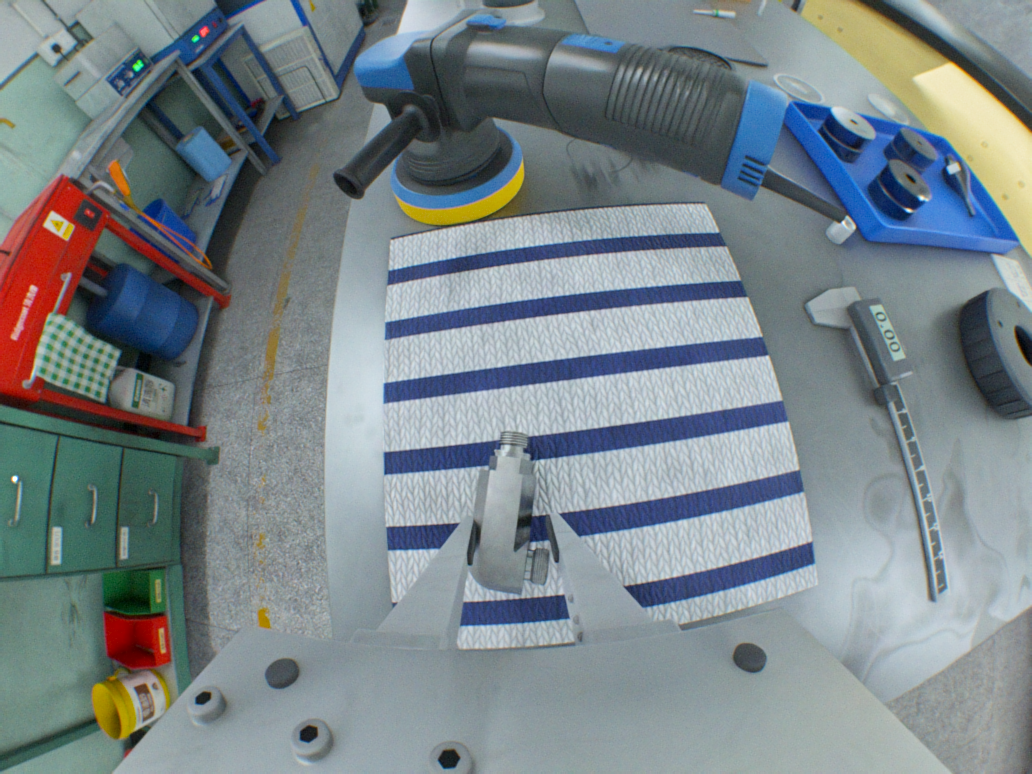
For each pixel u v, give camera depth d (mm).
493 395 180
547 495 163
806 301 183
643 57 102
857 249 191
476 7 366
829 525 145
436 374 187
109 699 558
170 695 684
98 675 665
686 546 150
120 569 646
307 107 1776
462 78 130
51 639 554
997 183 296
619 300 190
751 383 169
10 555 355
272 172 1600
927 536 129
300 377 1166
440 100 144
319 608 926
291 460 1077
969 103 271
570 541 124
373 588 160
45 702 443
